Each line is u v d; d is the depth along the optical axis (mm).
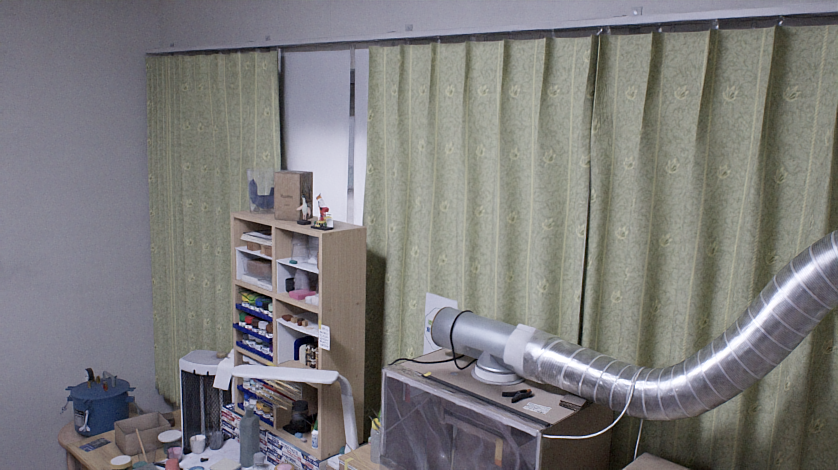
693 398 1263
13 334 2884
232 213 2161
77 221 3003
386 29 2162
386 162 2153
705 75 1413
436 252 2008
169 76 2925
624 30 1629
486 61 1838
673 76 1502
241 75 2615
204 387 2346
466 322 1640
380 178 2161
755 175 1364
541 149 1706
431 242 1999
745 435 1462
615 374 1380
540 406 1463
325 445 1987
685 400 1273
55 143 2894
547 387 1564
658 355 1610
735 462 1463
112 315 3175
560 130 1705
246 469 2103
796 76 1340
